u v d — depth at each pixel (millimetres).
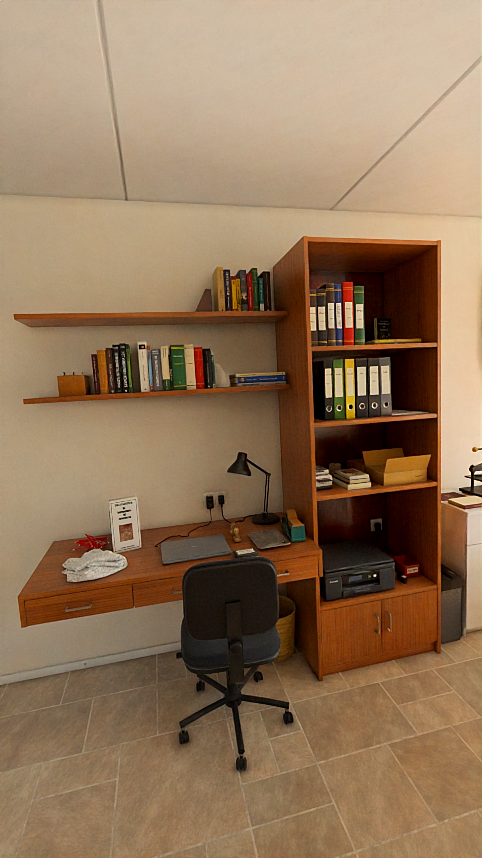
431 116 1579
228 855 1362
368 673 2164
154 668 2290
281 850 1368
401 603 2196
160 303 2234
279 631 2251
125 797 1574
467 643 2360
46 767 1718
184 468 2354
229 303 2128
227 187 2060
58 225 2082
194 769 1674
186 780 1629
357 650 2160
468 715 1866
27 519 2184
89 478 2237
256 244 2325
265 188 2092
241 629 1602
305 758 1696
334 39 1196
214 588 1590
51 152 1681
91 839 1433
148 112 1469
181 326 2272
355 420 2030
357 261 2253
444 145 1785
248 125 1574
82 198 2095
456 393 2730
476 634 2437
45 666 2280
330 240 1908
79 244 2113
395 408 2503
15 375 2103
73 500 2229
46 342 2122
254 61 1262
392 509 2621
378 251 2093
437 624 2266
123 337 2207
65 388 1972
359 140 1713
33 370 2120
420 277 2183
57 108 1424
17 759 1764
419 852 1341
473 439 2798
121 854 1382
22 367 2107
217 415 2368
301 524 2021
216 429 2375
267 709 1961
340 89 1405
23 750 1807
